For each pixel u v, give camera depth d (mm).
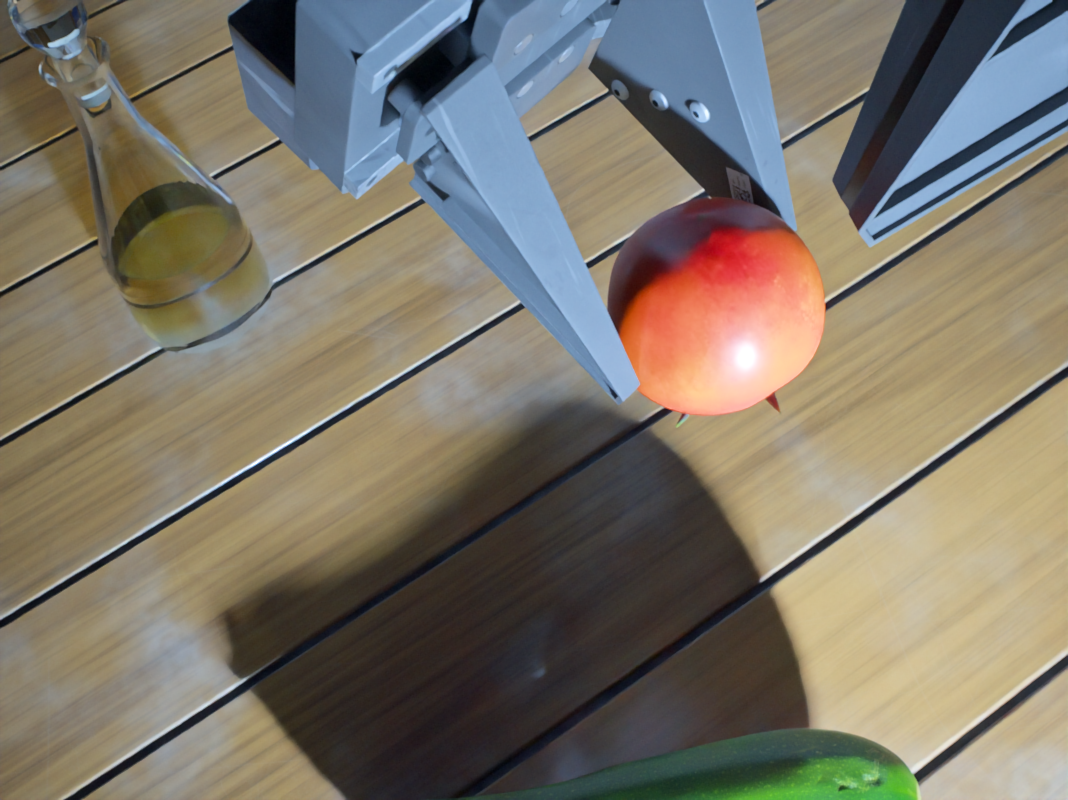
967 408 521
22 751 491
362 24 247
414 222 624
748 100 301
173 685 498
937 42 262
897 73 271
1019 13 234
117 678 503
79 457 569
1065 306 544
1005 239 569
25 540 547
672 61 307
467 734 471
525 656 485
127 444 570
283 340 592
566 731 468
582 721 468
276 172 658
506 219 266
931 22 259
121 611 521
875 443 518
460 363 570
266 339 594
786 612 481
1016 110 272
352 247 620
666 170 621
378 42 247
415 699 481
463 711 476
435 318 587
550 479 530
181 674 501
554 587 500
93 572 533
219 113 691
